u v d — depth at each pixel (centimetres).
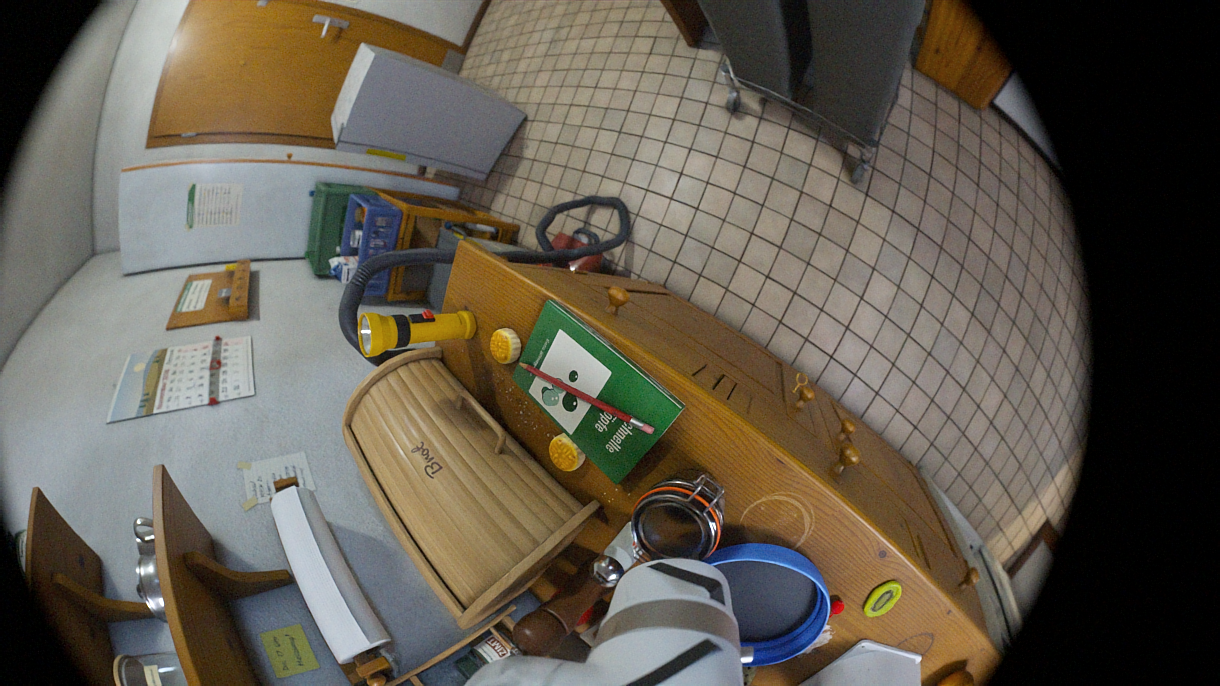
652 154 101.4
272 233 116.2
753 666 17.8
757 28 33.1
